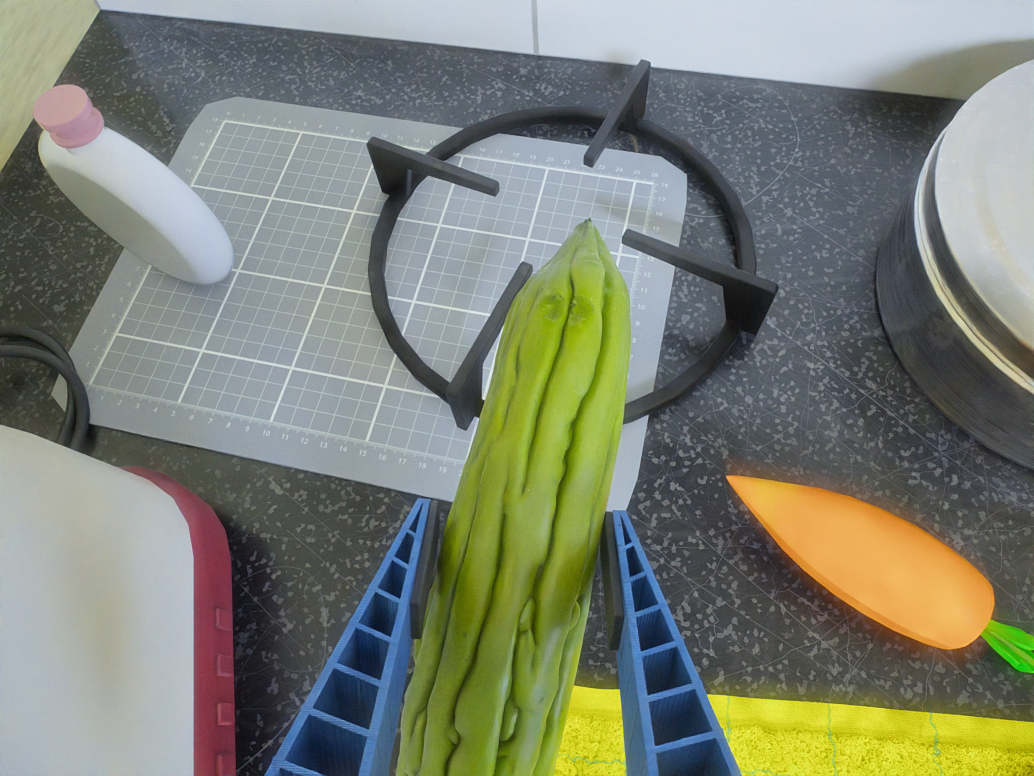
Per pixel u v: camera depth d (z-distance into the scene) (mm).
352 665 141
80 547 238
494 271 402
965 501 341
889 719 302
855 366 372
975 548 332
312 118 455
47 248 428
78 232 431
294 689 322
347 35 487
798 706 306
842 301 387
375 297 391
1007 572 328
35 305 412
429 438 364
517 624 158
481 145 439
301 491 359
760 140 434
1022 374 302
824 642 320
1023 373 302
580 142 440
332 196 429
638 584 157
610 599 156
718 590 331
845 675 314
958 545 333
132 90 476
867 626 321
